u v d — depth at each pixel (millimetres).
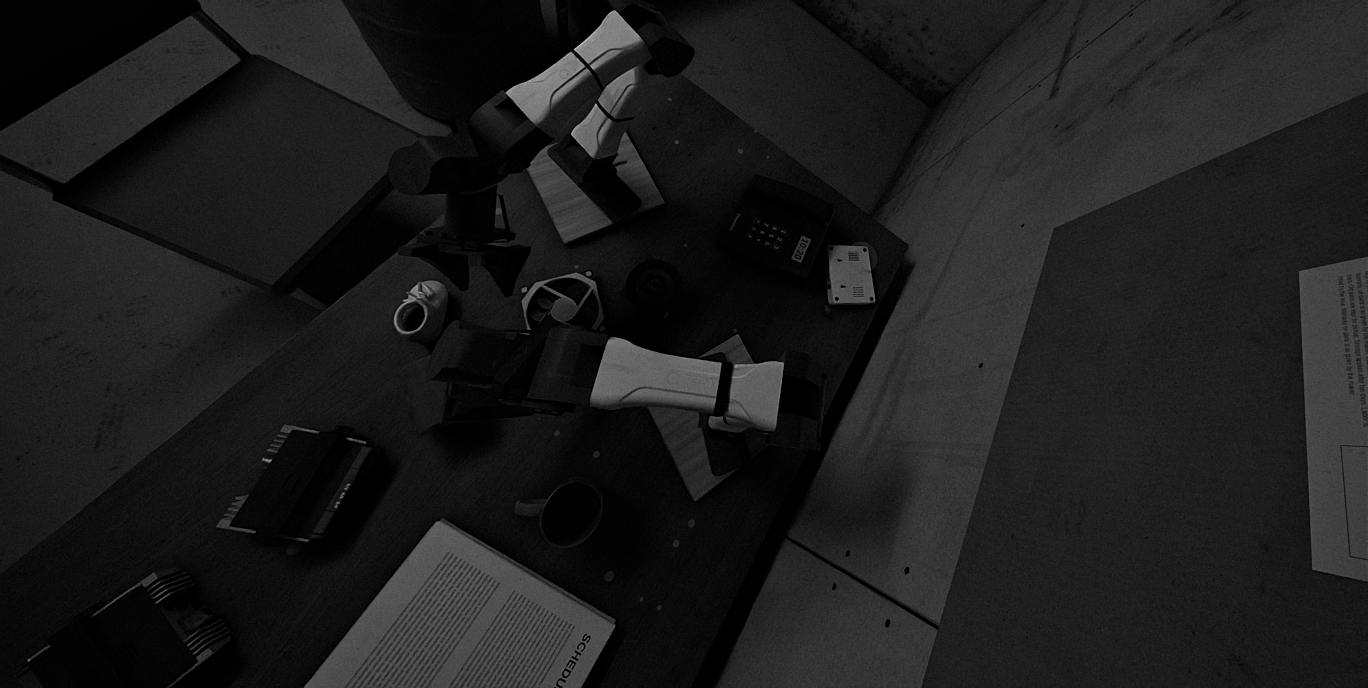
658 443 840
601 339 476
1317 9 594
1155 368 432
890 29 2297
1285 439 319
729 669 770
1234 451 339
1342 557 263
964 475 600
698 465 833
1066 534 405
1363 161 392
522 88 621
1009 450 518
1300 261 384
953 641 431
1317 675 245
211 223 938
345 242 1393
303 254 970
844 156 2177
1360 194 377
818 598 691
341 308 757
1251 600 284
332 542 656
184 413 1150
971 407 674
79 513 591
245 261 934
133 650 540
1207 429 363
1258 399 347
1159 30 913
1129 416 424
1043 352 570
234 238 941
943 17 2124
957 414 691
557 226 904
